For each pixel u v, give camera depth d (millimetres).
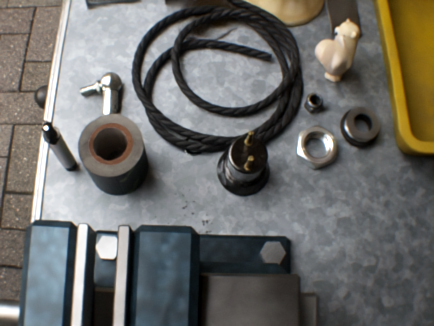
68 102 451
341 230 411
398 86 410
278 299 298
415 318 386
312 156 421
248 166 383
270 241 393
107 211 419
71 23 478
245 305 297
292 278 302
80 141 385
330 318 388
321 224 413
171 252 280
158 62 454
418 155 425
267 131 431
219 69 460
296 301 297
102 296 332
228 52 466
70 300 274
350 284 397
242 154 392
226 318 294
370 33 473
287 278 302
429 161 430
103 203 421
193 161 432
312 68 460
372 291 394
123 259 277
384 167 429
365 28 475
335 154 422
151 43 469
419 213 415
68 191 424
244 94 452
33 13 1587
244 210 418
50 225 286
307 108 443
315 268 402
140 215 417
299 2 460
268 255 382
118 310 268
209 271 321
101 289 335
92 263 294
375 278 398
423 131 435
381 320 386
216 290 300
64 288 273
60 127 443
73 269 280
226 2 484
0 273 1318
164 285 274
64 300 272
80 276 274
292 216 416
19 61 1526
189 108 448
